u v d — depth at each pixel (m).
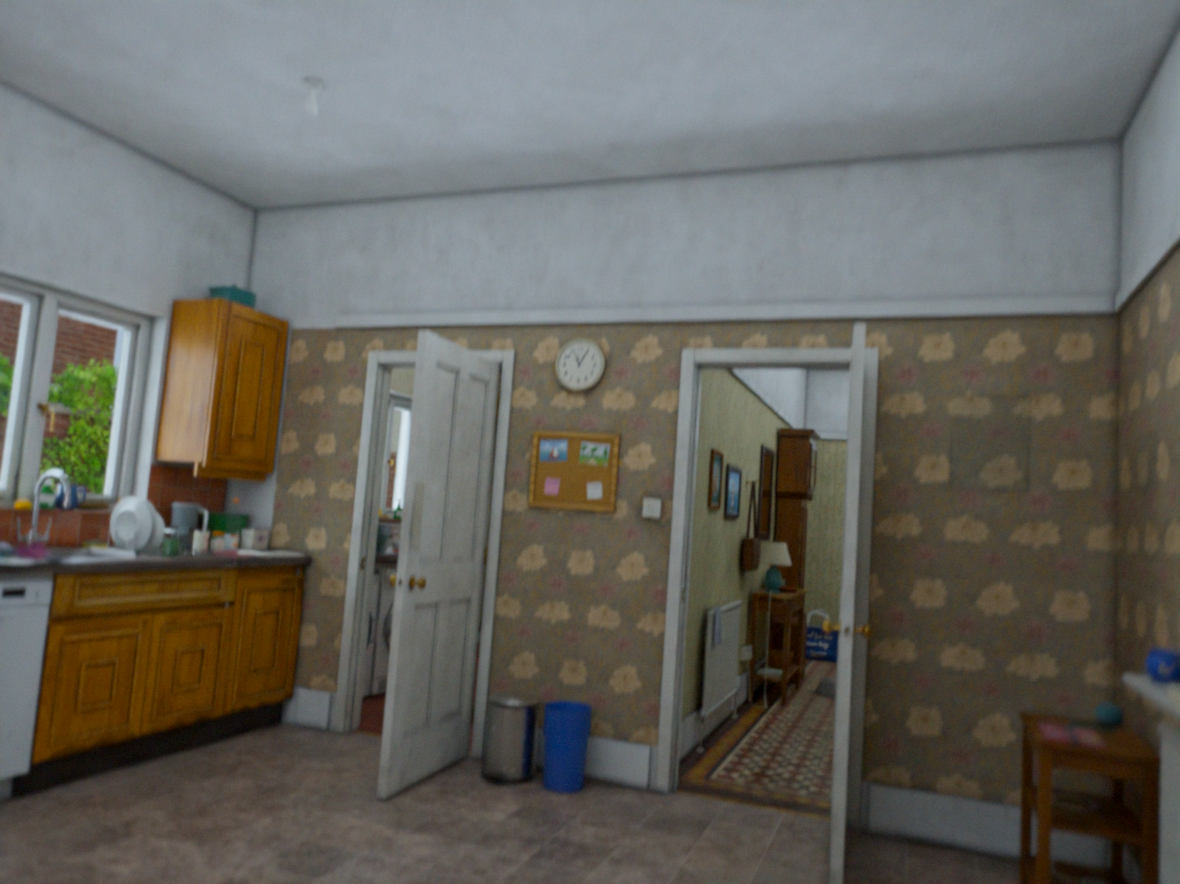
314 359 4.861
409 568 3.653
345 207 4.903
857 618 3.670
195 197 4.707
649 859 3.112
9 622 3.189
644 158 4.036
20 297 3.947
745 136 3.738
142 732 3.742
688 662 4.597
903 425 3.704
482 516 4.299
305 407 4.846
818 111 3.472
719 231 4.095
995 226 3.661
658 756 3.907
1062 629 3.408
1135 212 3.256
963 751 3.484
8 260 3.760
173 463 4.628
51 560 3.307
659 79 3.309
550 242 4.411
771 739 5.034
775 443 7.114
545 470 4.267
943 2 2.717
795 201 3.981
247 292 4.713
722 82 3.298
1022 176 3.645
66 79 3.647
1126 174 3.427
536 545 4.251
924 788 3.520
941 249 3.729
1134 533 3.096
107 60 3.459
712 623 4.825
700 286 4.099
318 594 4.677
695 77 3.275
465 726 4.206
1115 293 3.473
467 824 3.333
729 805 3.781
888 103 3.370
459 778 3.897
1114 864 2.906
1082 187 3.558
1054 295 3.551
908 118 3.478
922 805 3.497
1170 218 2.782
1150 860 2.507
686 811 3.662
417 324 4.614
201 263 4.761
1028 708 3.419
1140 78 3.071
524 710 3.907
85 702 3.480
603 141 3.885
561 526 4.215
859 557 3.694
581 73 3.304
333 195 4.809
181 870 2.755
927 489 3.641
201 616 4.030
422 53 3.239
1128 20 2.743
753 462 6.201
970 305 3.640
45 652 3.326
